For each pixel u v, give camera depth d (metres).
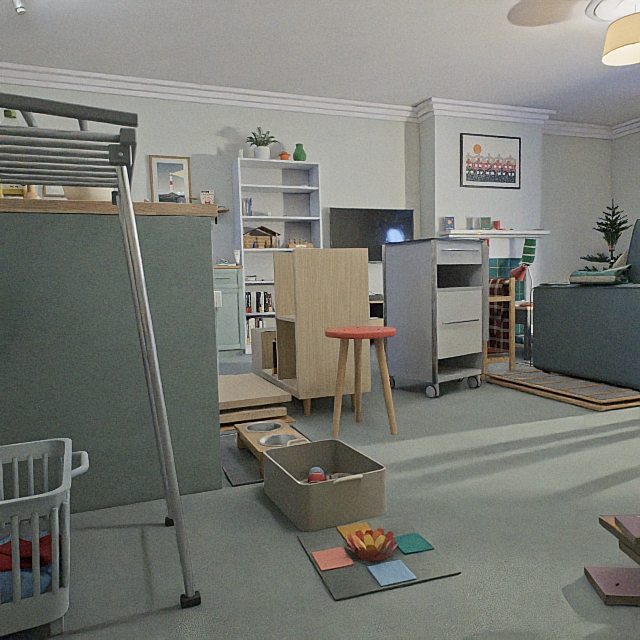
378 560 1.248
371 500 1.480
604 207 6.808
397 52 4.301
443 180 5.596
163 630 1.030
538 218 6.072
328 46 4.155
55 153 1.048
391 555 1.269
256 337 3.445
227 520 1.493
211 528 1.447
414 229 5.852
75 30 3.809
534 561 1.240
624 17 3.522
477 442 2.133
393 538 1.301
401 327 3.069
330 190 5.473
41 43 4.000
